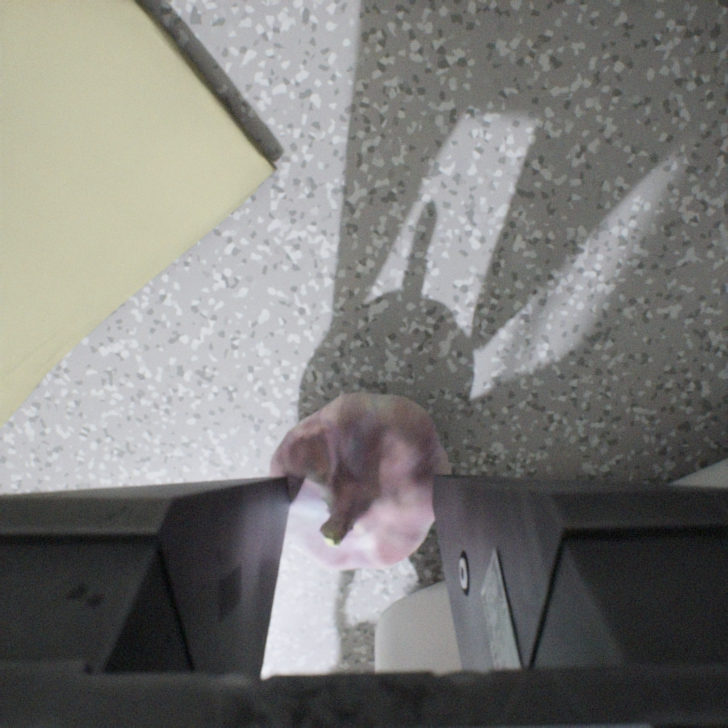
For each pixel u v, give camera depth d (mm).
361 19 149
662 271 166
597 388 176
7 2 138
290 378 176
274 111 155
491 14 148
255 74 153
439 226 163
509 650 69
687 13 147
